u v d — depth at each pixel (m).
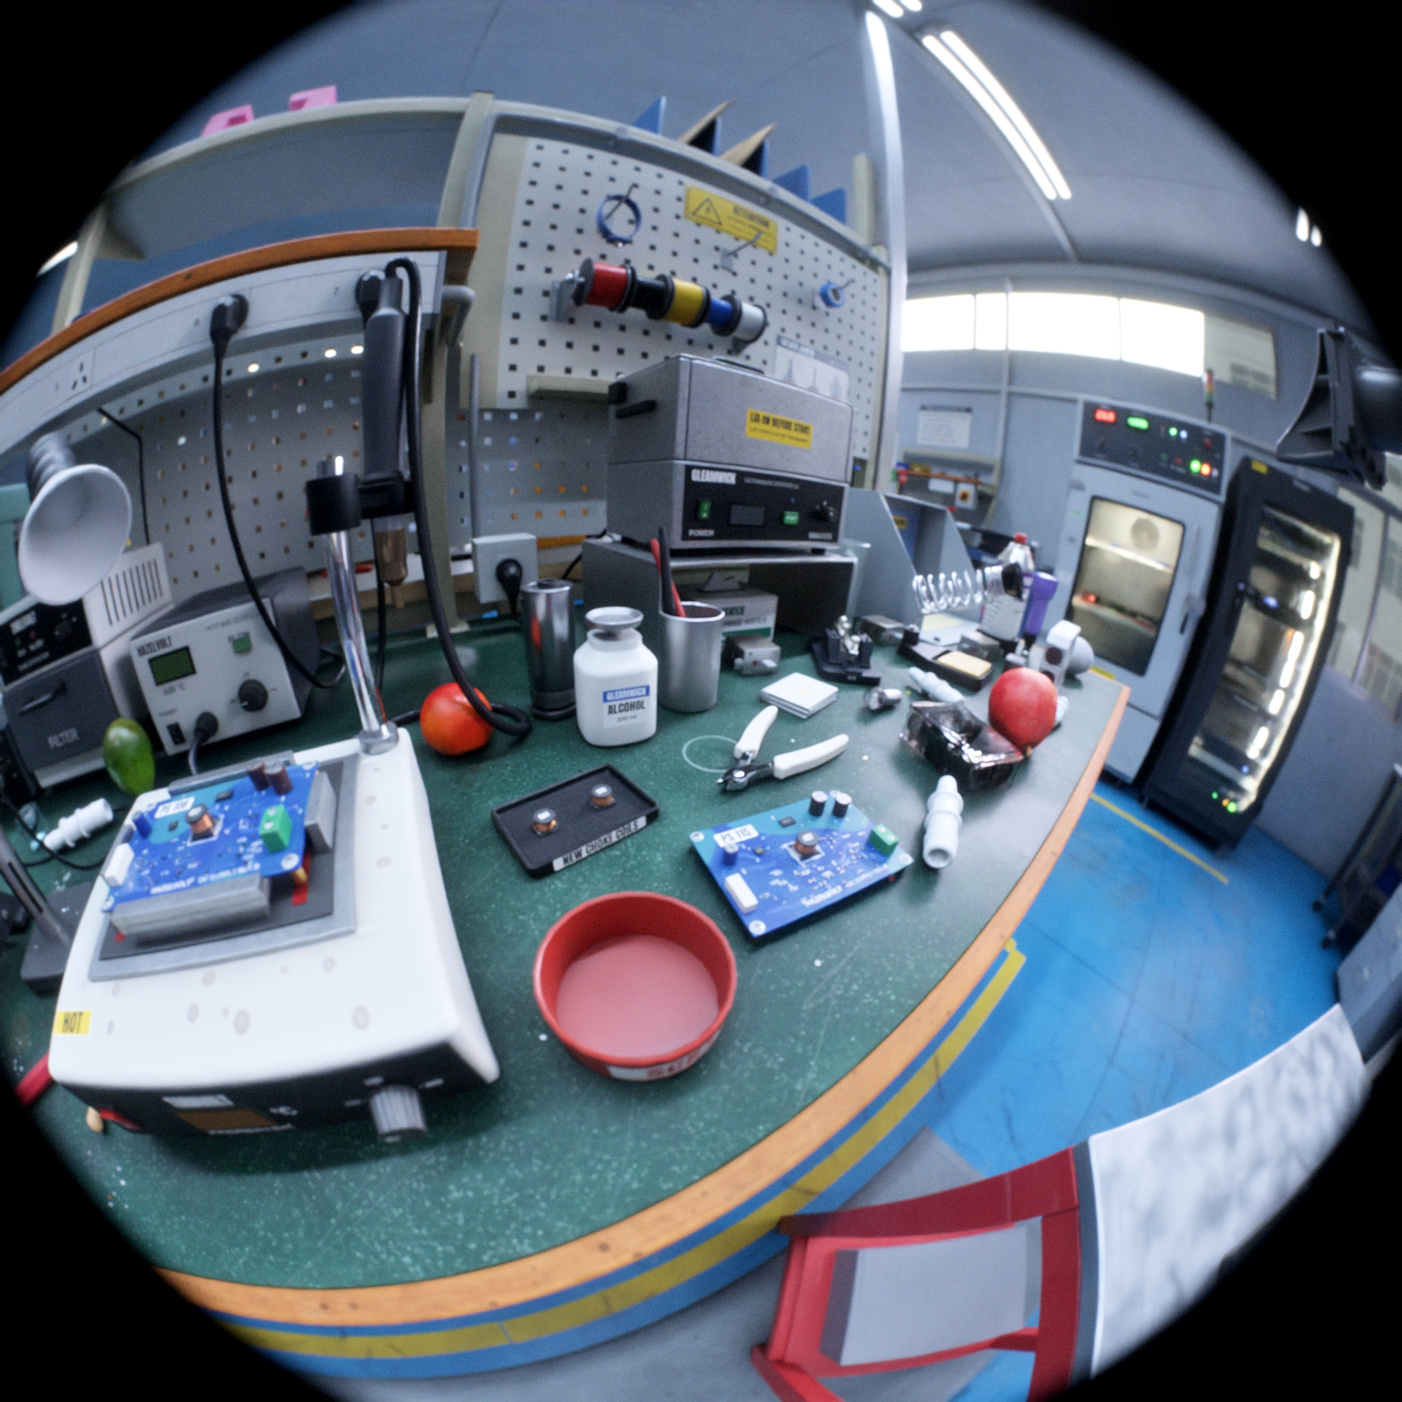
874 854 0.236
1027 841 0.253
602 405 0.548
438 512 0.496
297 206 0.249
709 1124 0.118
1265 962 0.537
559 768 0.310
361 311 0.197
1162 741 1.414
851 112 0.728
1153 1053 0.516
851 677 0.473
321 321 0.191
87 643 0.149
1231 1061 0.351
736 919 0.207
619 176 0.361
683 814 0.276
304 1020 0.080
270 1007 0.078
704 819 0.273
